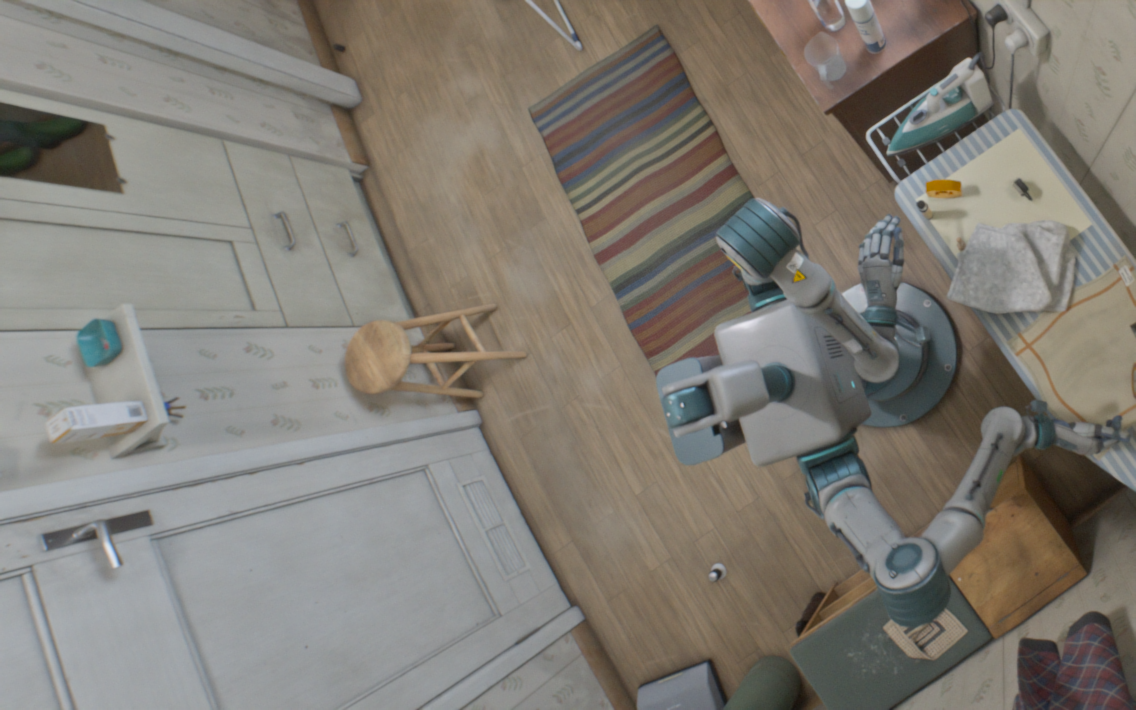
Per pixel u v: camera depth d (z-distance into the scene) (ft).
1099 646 3.368
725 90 7.222
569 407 6.514
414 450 5.538
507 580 5.581
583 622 6.012
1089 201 4.026
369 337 5.267
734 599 6.109
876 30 3.958
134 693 2.962
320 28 7.481
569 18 7.468
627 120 7.154
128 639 3.067
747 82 7.236
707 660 5.919
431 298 6.772
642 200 6.955
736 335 2.976
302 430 4.675
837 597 5.914
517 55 7.381
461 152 7.133
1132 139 3.370
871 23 3.836
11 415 3.143
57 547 3.014
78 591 2.998
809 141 7.078
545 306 6.741
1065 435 3.252
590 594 6.115
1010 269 3.769
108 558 3.098
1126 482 3.685
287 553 4.084
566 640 5.732
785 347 2.963
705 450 2.814
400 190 7.048
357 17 7.560
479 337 6.675
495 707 4.701
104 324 3.571
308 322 5.332
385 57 7.425
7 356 3.264
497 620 5.227
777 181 6.992
